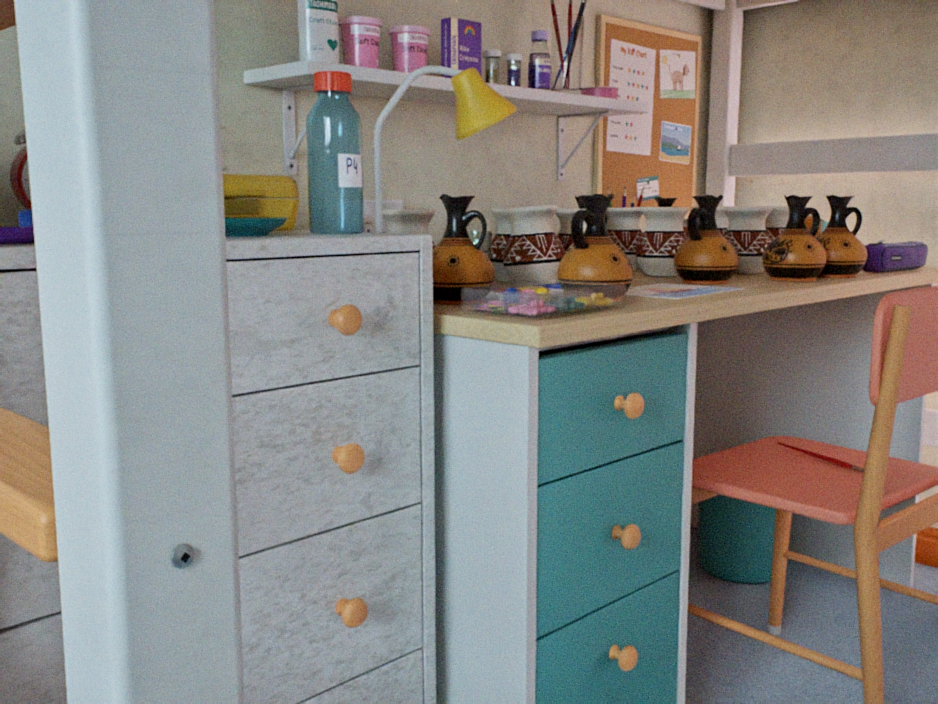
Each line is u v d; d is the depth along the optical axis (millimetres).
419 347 1132
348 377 1069
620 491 1246
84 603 368
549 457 1133
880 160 2097
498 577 1159
